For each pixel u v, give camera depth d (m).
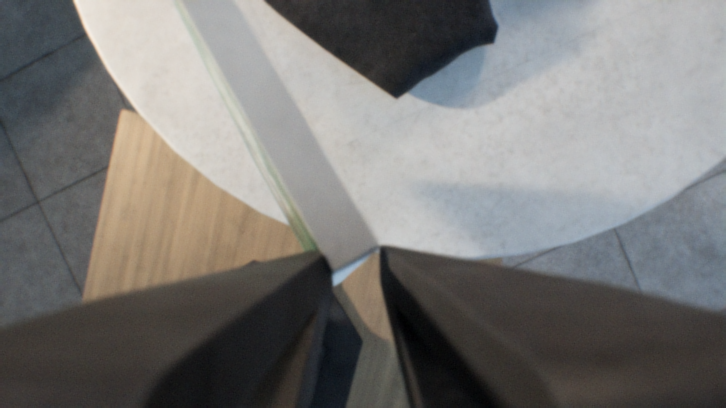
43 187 1.108
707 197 1.051
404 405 0.496
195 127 0.342
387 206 0.340
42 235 1.116
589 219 0.335
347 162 0.339
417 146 0.336
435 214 0.339
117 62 0.341
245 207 0.489
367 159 0.338
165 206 0.492
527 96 0.331
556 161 0.333
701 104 0.327
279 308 0.057
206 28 0.097
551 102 0.331
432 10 0.303
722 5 0.322
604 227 0.335
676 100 0.327
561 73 0.329
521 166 0.335
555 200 0.335
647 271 1.067
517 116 0.332
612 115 0.330
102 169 1.100
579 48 0.328
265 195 0.343
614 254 1.067
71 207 1.109
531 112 0.332
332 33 0.316
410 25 0.307
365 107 0.336
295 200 0.091
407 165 0.338
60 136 1.099
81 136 1.097
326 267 0.093
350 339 0.484
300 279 0.069
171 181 0.490
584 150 0.332
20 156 1.106
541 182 0.335
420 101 0.334
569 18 0.326
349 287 0.490
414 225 0.340
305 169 0.092
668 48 0.325
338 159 0.339
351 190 0.340
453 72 0.332
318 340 0.085
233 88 0.095
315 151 0.093
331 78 0.336
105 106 1.090
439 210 0.339
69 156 1.101
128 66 0.341
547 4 0.326
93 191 1.104
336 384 0.488
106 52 0.340
